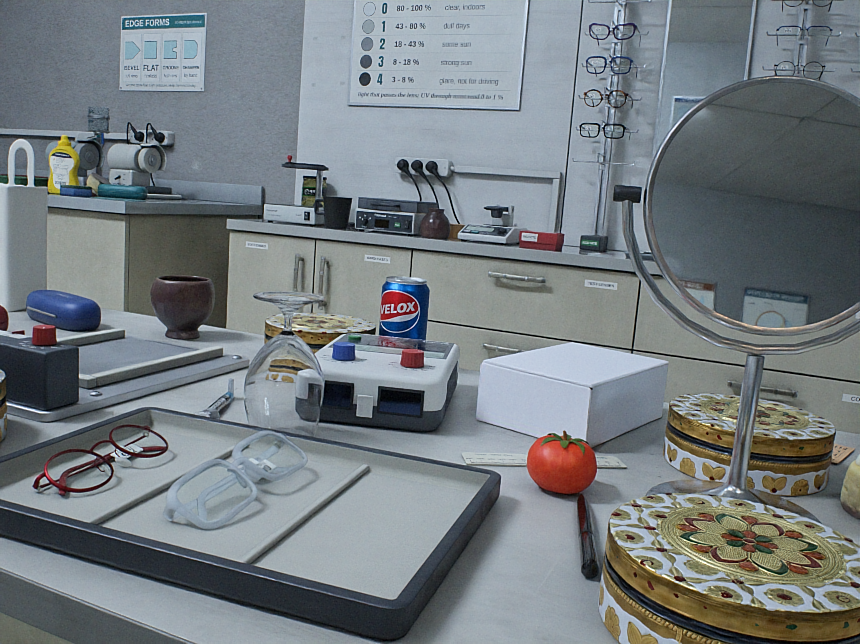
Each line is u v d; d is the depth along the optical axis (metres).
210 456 0.637
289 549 0.485
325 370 0.764
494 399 0.805
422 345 0.916
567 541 0.542
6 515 0.474
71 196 2.357
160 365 0.883
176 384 0.859
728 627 0.369
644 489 0.655
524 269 2.105
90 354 0.940
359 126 2.664
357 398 0.761
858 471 0.626
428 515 0.554
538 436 0.775
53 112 3.268
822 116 0.545
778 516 0.475
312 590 0.409
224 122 2.921
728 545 0.429
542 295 2.093
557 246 2.131
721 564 0.405
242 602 0.430
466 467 0.613
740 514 0.476
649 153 2.294
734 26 2.150
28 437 0.663
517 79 2.419
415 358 0.793
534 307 2.106
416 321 1.010
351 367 0.777
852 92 2.063
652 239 0.567
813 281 0.546
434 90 2.532
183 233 2.531
